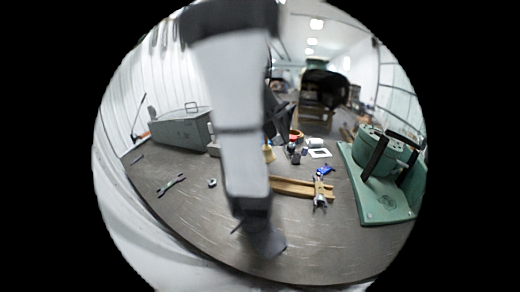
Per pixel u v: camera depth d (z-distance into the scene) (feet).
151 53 2.738
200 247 0.679
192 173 1.399
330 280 0.409
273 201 1.059
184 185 1.223
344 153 1.511
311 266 0.546
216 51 0.194
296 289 0.671
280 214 0.943
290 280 0.483
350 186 1.104
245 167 0.435
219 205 1.028
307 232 0.780
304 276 0.491
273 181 1.239
